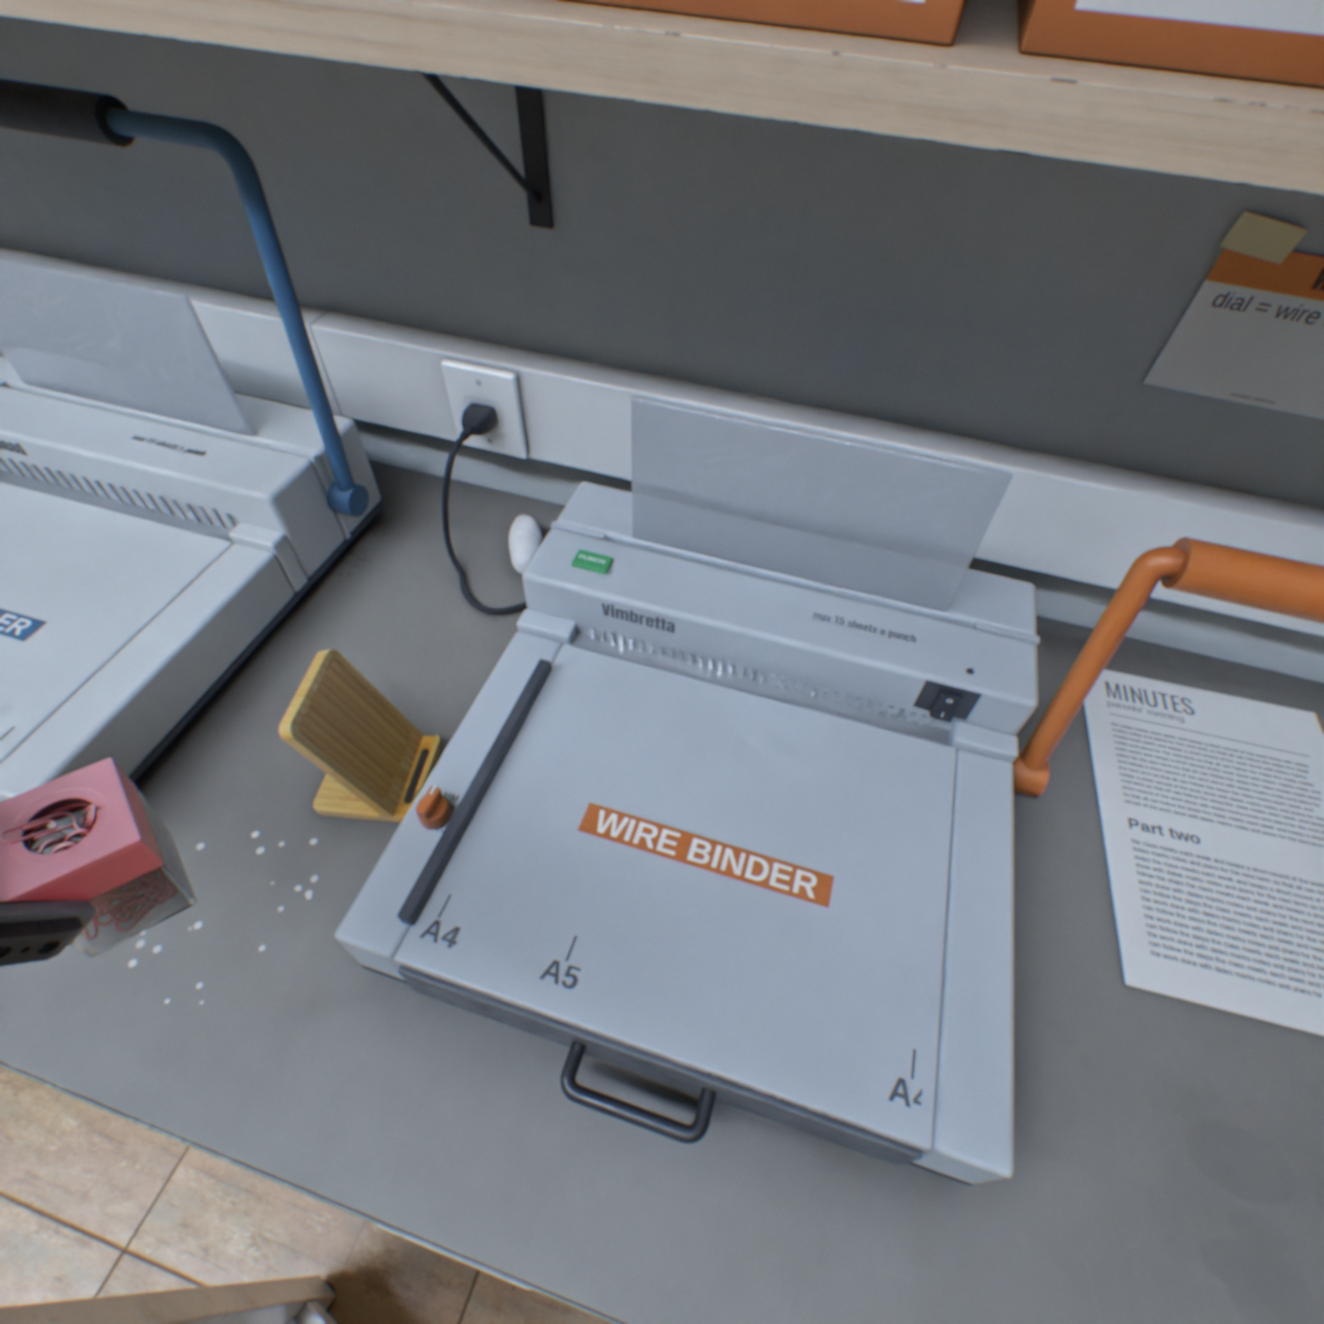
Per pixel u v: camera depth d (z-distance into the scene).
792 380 0.623
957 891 0.463
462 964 0.423
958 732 0.534
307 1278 1.000
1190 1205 0.424
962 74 0.275
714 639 0.556
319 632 0.677
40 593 0.596
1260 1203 0.426
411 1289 1.054
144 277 0.738
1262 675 0.689
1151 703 0.658
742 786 0.506
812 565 0.563
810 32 0.303
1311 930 0.529
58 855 0.271
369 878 0.454
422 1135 0.431
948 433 0.616
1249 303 0.482
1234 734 0.640
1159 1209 0.422
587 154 0.538
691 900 0.452
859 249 0.531
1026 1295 0.396
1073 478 0.578
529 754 0.515
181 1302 0.709
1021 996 0.495
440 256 0.634
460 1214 0.409
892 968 0.431
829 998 0.419
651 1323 0.383
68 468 0.671
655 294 0.602
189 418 0.675
